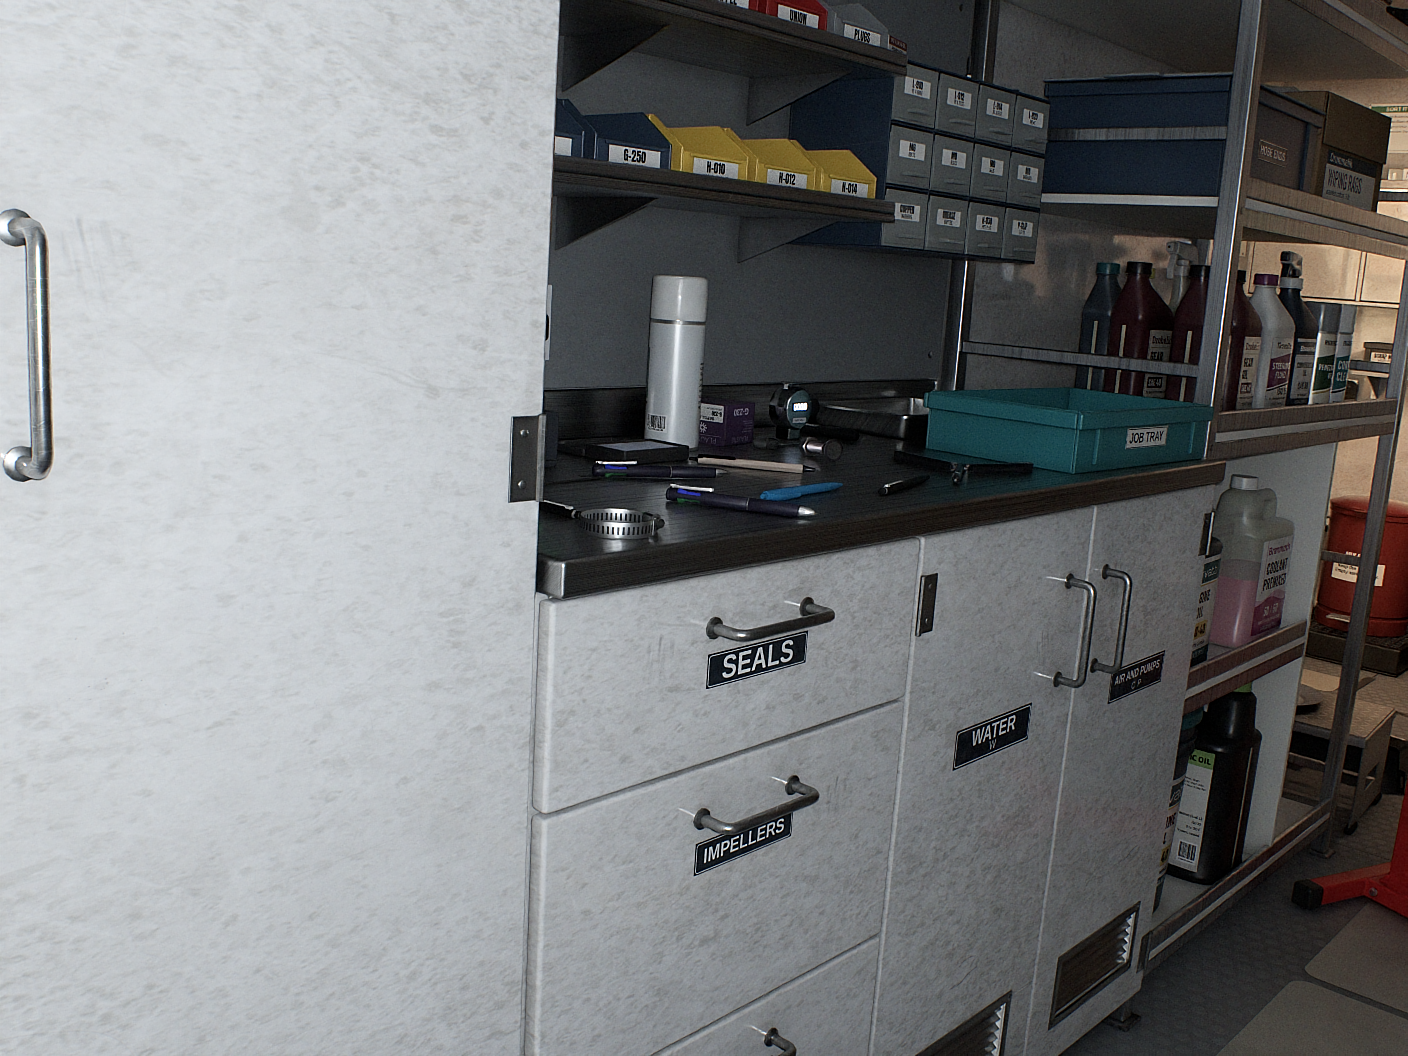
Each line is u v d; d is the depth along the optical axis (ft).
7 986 2.312
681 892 3.626
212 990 2.629
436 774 2.959
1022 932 5.276
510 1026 3.277
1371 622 13.745
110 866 2.422
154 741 2.445
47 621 2.257
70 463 2.238
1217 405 5.993
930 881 4.639
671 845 3.557
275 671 2.609
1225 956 7.353
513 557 3.010
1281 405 6.946
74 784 2.344
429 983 3.055
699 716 3.544
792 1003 4.137
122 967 2.474
